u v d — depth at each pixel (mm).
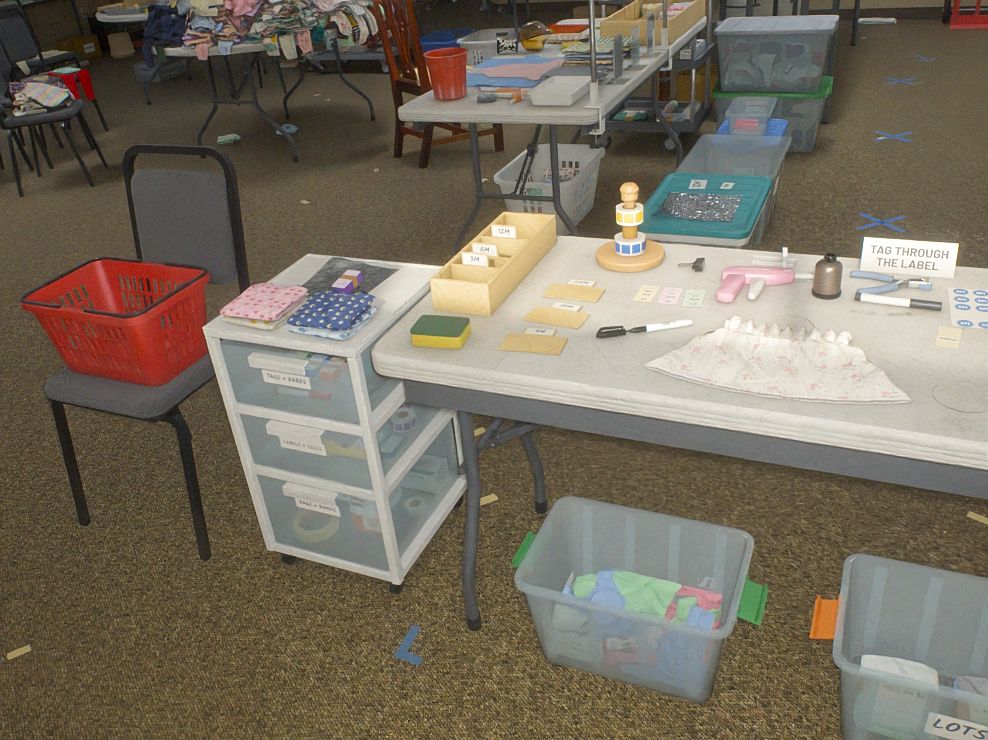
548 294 1667
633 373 1392
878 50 6529
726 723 1659
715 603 1798
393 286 1923
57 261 4212
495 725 1704
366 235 4118
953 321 1439
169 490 2486
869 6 7527
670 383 1356
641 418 1411
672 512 2203
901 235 3549
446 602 2005
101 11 7025
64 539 2335
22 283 4003
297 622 1993
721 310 1551
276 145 5725
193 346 2144
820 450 1305
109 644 1986
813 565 1996
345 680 1835
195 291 2100
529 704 1740
